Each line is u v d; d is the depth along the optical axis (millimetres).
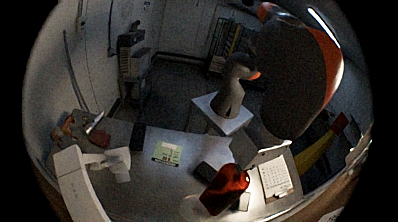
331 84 91
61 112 505
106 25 797
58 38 280
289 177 486
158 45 3117
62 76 461
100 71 1000
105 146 430
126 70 1404
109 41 955
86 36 588
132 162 428
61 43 334
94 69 882
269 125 175
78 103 729
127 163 402
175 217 311
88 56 725
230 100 833
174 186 403
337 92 1434
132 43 1220
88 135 417
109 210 247
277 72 140
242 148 192
